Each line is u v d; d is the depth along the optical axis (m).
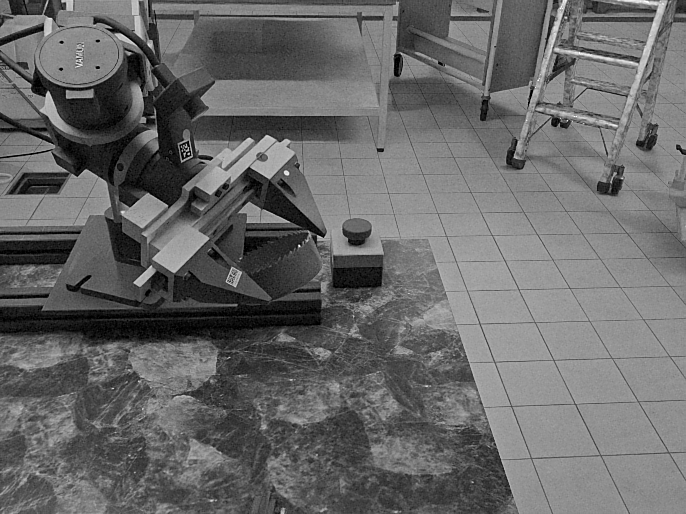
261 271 0.516
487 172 3.067
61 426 0.698
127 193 0.531
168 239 0.507
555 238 2.589
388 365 0.788
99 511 0.614
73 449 0.673
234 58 3.672
